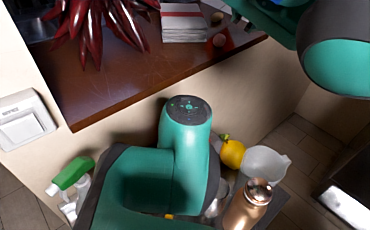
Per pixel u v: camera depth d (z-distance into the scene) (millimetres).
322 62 174
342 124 1871
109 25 415
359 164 1103
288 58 1149
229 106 988
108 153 300
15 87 348
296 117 2118
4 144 355
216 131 1060
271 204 646
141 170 293
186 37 701
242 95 1016
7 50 313
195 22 697
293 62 1247
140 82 558
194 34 692
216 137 810
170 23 681
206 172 306
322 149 1866
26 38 1417
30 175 468
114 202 190
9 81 337
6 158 408
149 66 609
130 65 607
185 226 139
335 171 1275
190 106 326
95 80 553
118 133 583
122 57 633
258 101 1229
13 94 346
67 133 469
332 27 157
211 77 737
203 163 307
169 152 324
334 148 1881
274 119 1788
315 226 1425
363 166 1093
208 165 315
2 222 1337
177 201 292
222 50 692
